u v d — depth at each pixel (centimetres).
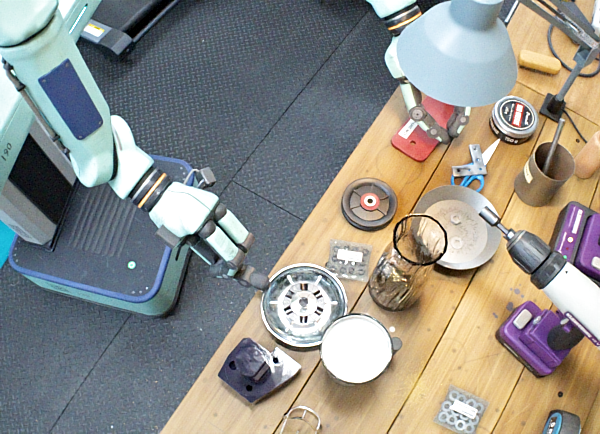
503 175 87.4
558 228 79.7
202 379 73.4
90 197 156.8
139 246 150.1
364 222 81.4
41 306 168.3
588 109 99.8
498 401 71.7
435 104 92.5
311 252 81.6
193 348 163.4
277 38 217.3
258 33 218.6
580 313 55.3
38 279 149.7
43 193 140.0
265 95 204.4
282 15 223.2
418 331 76.4
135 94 205.4
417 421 70.8
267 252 177.2
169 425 70.4
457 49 47.6
